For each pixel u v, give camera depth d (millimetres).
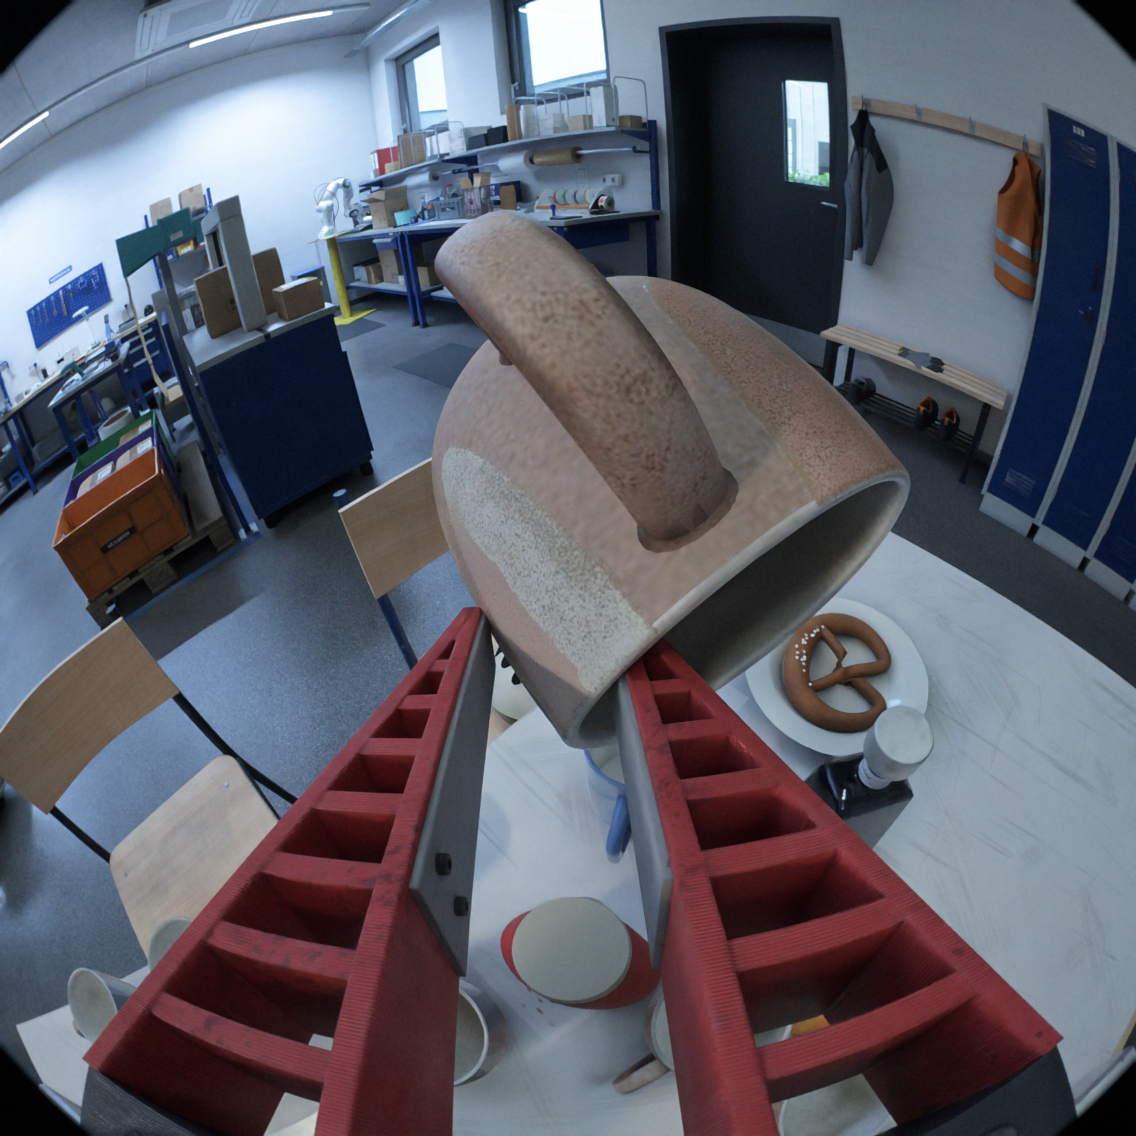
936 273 1800
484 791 433
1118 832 263
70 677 507
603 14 2056
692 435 56
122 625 559
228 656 1524
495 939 332
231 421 1696
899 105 1360
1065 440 1346
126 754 1207
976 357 1864
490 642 104
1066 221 893
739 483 69
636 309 88
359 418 2099
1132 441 1071
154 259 3136
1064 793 327
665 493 59
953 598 545
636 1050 256
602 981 174
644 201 2800
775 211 2507
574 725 86
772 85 1946
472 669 83
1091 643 1223
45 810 455
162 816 651
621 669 74
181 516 1867
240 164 3499
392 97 3826
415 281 3779
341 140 4083
